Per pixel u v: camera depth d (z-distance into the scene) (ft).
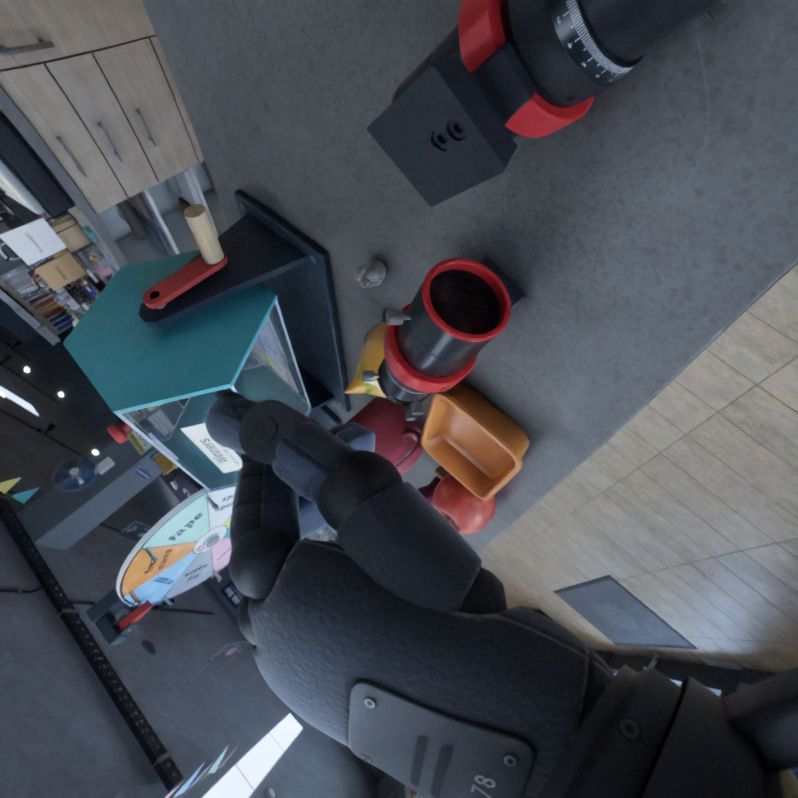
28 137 4.567
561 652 0.277
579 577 9.317
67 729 8.292
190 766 10.343
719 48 0.411
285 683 0.329
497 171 0.402
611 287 0.698
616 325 0.742
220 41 0.969
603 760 0.220
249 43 0.902
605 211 0.615
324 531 14.499
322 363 1.973
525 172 0.665
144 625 14.171
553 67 0.389
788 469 3.867
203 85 1.156
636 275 0.649
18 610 9.631
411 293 1.144
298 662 0.310
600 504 6.764
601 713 0.247
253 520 0.352
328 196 1.104
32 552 11.199
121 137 5.237
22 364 26.184
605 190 0.592
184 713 11.936
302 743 17.243
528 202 0.701
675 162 0.502
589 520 7.352
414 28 0.619
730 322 0.586
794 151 0.421
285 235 1.364
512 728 0.257
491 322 0.715
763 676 6.371
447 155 0.419
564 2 0.346
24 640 9.102
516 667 0.267
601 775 0.215
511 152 0.397
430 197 0.487
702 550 5.611
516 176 0.682
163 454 1.533
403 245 1.027
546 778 0.255
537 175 0.654
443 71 0.348
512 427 1.178
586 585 9.293
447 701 0.267
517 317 0.917
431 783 0.285
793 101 0.400
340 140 0.919
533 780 0.257
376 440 1.649
